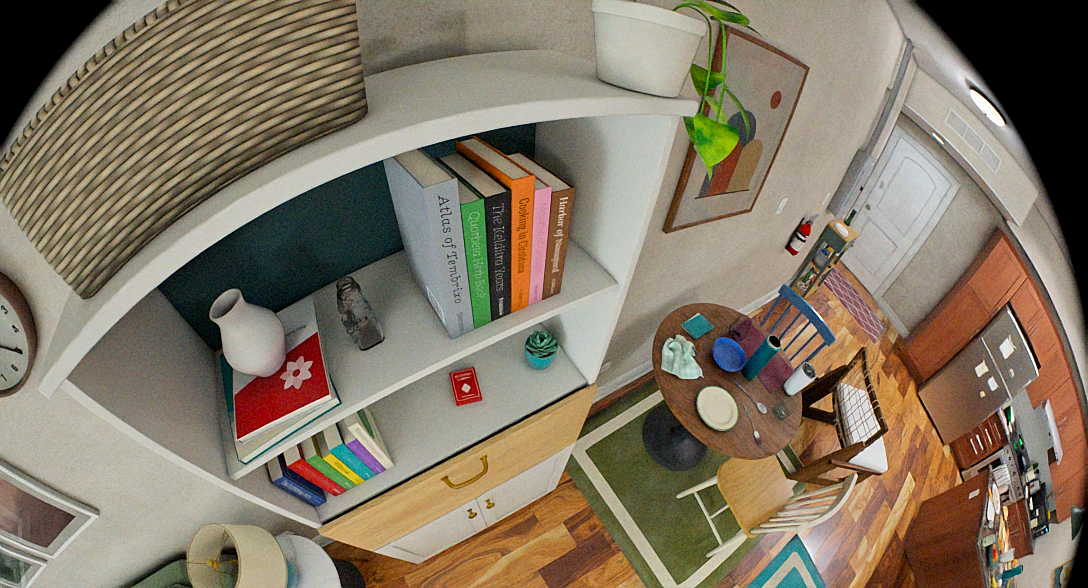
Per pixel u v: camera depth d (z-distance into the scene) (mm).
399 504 908
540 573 1797
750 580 1730
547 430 1040
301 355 536
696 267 1506
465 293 520
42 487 368
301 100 185
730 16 145
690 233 1238
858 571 1663
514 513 1934
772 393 1403
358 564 1792
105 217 129
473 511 1382
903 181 1688
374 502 838
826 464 1687
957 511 1216
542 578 1786
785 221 1569
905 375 2420
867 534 1772
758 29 427
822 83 640
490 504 1320
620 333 1673
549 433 1073
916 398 2298
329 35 145
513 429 922
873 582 1605
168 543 982
